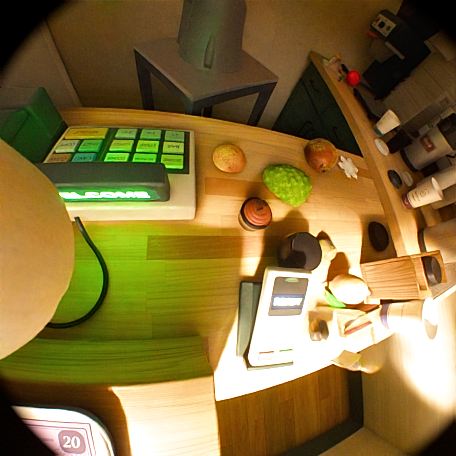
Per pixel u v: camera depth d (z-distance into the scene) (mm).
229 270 303
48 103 207
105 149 257
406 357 828
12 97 163
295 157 451
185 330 251
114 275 244
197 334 255
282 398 1030
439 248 466
